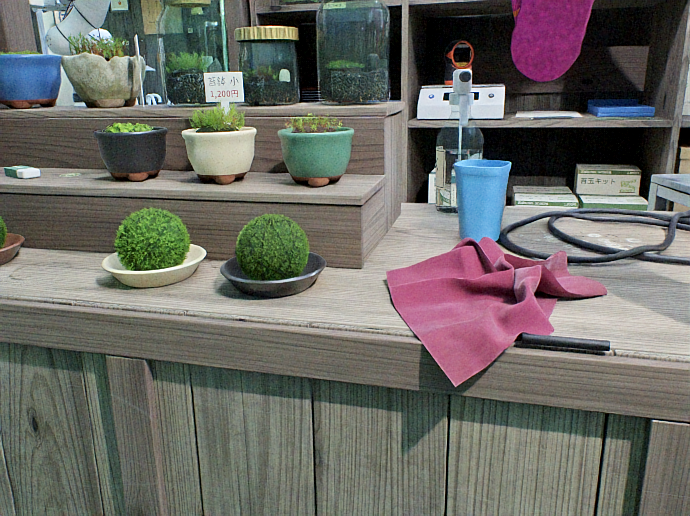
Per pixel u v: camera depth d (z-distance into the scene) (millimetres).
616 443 459
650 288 569
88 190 708
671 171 1752
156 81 4496
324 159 646
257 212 658
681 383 422
